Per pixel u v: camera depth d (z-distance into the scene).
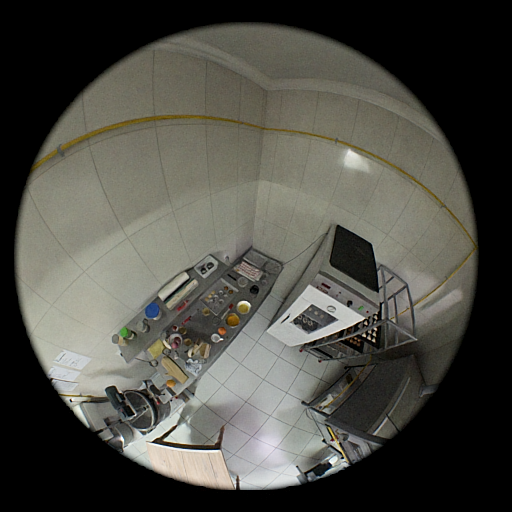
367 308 0.542
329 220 1.113
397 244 0.719
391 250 0.787
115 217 0.439
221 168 0.855
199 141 0.592
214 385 1.340
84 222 0.302
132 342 0.618
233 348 1.779
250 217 1.605
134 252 0.614
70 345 0.246
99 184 0.299
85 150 0.166
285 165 1.061
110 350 0.573
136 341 0.632
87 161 0.200
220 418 0.968
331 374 1.385
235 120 0.624
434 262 0.437
